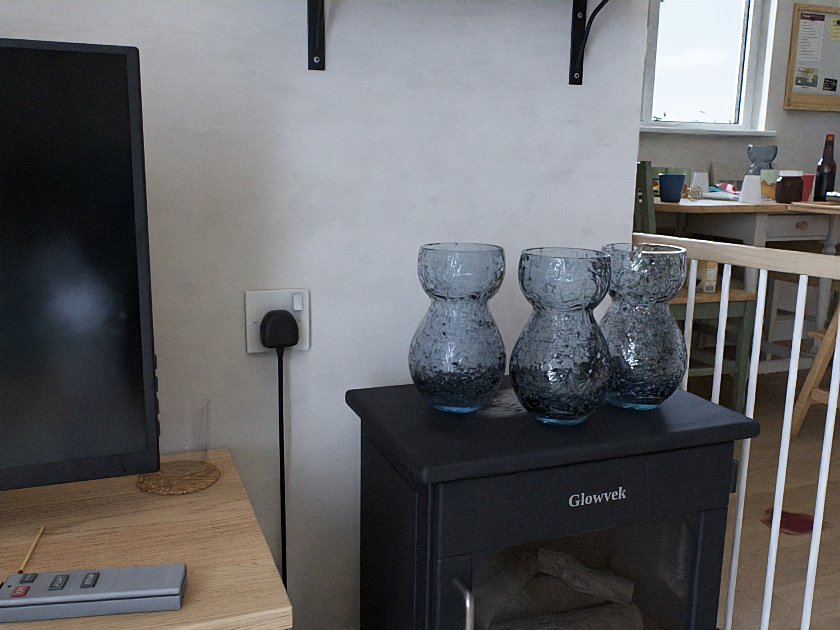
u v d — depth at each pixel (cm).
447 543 83.7
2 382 75.1
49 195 73.5
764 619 121.2
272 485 112.5
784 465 116.1
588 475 88.9
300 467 113.6
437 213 113.9
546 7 114.0
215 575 73.0
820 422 274.1
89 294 76.4
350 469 116.5
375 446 100.5
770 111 370.2
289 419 111.6
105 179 75.0
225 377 107.1
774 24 361.8
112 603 66.3
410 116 109.7
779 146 376.1
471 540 84.8
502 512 85.6
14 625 64.9
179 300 102.9
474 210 115.9
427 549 85.5
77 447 78.7
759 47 370.7
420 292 115.3
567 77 117.4
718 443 95.4
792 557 180.2
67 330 76.3
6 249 73.1
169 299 102.5
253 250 105.2
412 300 115.0
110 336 77.8
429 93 110.0
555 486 87.5
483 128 114.0
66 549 77.3
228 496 89.8
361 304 112.3
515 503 86.0
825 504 208.5
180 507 86.8
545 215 120.4
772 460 238.4
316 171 106.3
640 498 92.3
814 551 113.3
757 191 269.4
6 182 72.0
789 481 223.0
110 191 75.4
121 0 94.0
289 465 112.9
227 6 98.4
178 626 65.1
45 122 72.3
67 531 80.9
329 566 118.3
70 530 81.2
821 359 249.5
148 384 80.1
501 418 94.6
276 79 102.2
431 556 85.7
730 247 119.3
